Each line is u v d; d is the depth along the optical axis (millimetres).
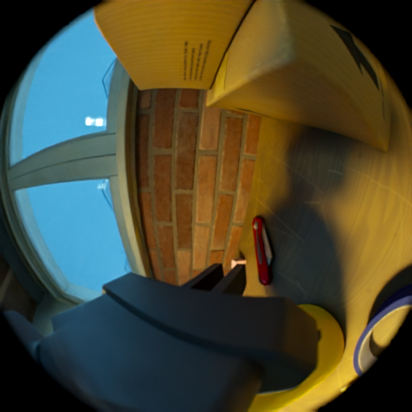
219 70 99
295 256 186
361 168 78
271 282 241
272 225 259
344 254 100
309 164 160
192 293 52
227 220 469
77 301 736
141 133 322
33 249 463
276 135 231
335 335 60
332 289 104
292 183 201
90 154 338
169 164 370
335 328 68
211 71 105
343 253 101
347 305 73
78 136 313
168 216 437
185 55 77
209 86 139
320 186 143
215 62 88
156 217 434
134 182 378
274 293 224
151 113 302
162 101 290
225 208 448
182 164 373
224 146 364
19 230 355
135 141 329
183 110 311
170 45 60
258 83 54
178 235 474
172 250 501
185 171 383
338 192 114
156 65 88
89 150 332
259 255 279
